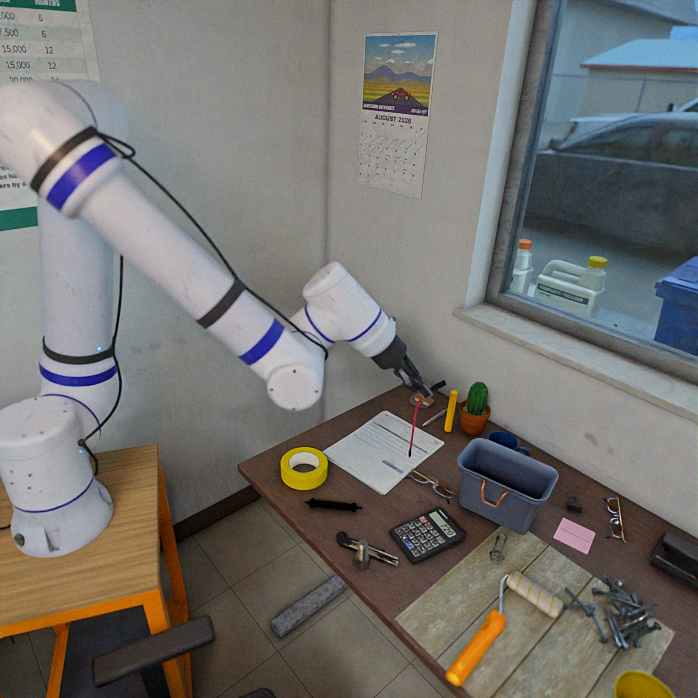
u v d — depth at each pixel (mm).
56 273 936
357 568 1063
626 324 1759
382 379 1890
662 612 993
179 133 1388
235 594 1802
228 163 1518
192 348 1689
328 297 978
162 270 799
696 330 1267
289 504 1214
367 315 1006
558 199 5786
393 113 1476
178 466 1846
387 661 1613
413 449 1404
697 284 1255
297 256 1833
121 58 1224
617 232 5444
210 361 1759
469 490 1185
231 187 1555
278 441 2156
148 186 1389
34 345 1351
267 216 1682
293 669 1580
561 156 5650
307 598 1756
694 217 4812
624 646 910
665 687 800
